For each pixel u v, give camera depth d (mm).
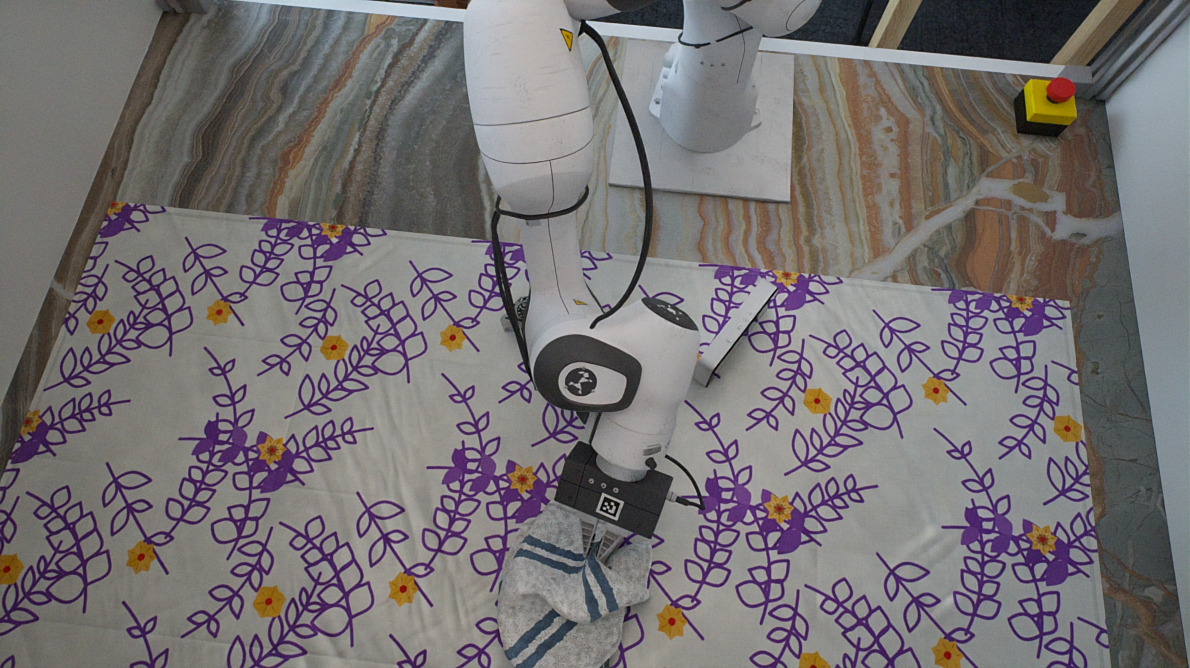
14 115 1027
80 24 1126
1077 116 1239
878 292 1125
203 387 1067
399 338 1095
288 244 1148
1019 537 999
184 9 1300
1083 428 1052
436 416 1054
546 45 623
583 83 661
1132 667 945
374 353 1087
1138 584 980
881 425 1052
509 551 978
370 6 1318
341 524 1001
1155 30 1114
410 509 1009
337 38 1289
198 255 1141
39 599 966
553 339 750
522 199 692
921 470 1030
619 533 870
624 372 750
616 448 806
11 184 1034
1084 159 1210
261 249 1145
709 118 1138
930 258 1146
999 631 958
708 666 942
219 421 1050
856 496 1018
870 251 1150
